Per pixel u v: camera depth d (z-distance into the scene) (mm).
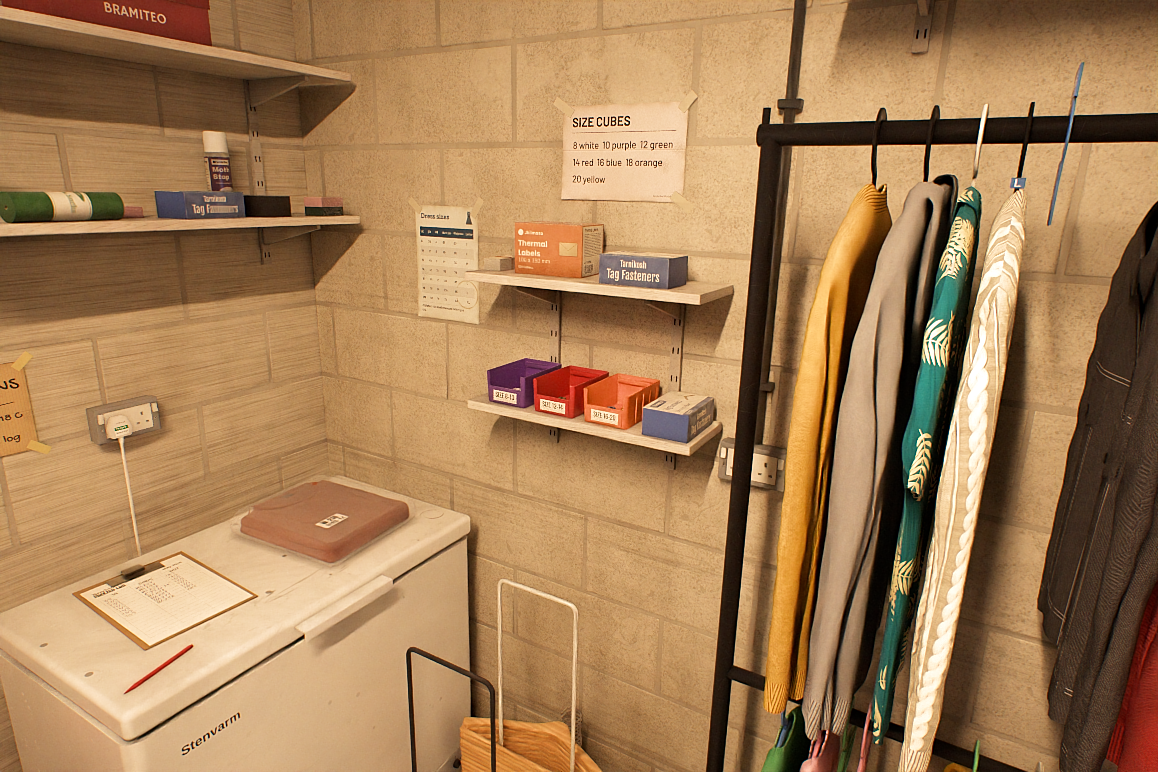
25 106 1454
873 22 1233
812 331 814
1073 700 808
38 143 1483
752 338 1094
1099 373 983
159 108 1681
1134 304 912
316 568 1613
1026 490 1273
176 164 1734
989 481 1300
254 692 1374
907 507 833
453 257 1831
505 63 1628
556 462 1811
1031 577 1301
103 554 1731
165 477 1835
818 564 1019
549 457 1819
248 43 1844
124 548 1773
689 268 1507
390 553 1686
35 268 1514
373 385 2105
